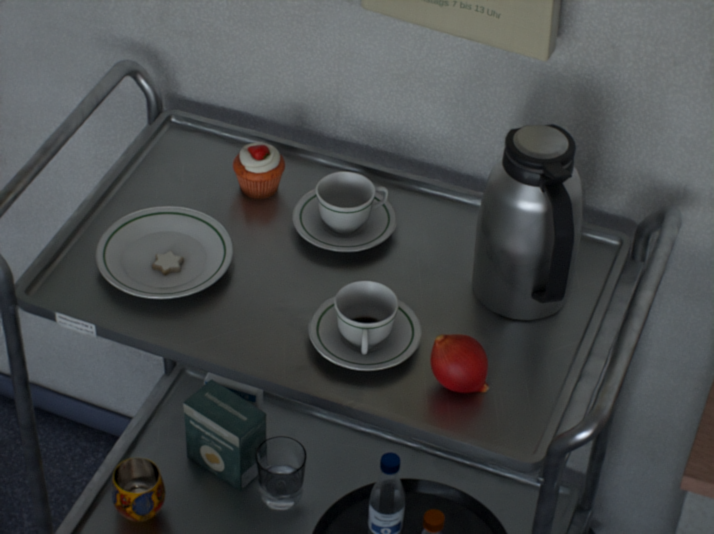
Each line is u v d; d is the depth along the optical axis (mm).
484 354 1979
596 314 2096
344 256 2192
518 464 1906
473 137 2279
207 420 2522
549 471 1895
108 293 2122
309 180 2315
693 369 2392
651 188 2212
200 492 2576
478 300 2134
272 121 2409
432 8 2089
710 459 1890
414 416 1972
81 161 2628
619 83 2123
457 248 2212
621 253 2190
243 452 2525
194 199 2275
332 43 2271
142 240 2197
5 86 2587
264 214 2254
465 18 2084
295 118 2388
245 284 2144
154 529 2515
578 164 2236
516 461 1904
